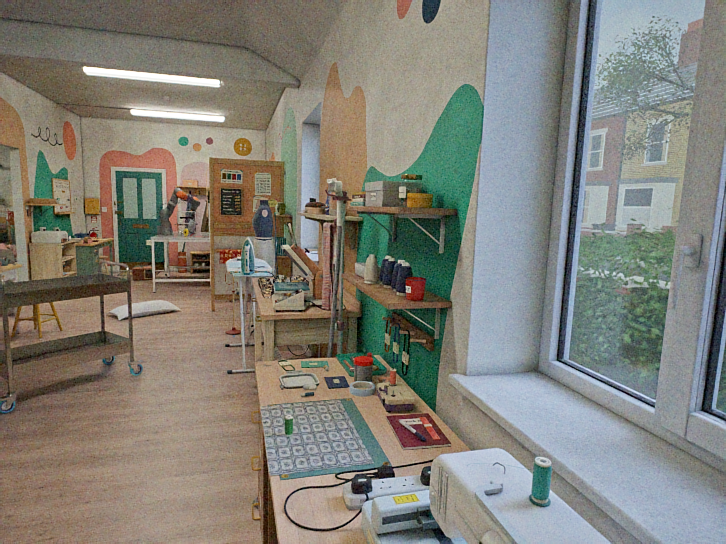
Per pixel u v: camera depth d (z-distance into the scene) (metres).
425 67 1.739
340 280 2.366
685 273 0.998
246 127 9.679
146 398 3.500
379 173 2.294
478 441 1.383
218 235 6.236
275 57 4.596
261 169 6.270
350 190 2.863
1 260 4.827
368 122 2.472
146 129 9.327
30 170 6.770
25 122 6.621
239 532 2.107
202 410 3.328
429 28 1.701
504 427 1.167
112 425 3.066
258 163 6.241
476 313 1.433
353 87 2.772
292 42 4.029
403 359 1.836
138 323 5.619
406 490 1.120
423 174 1.765
